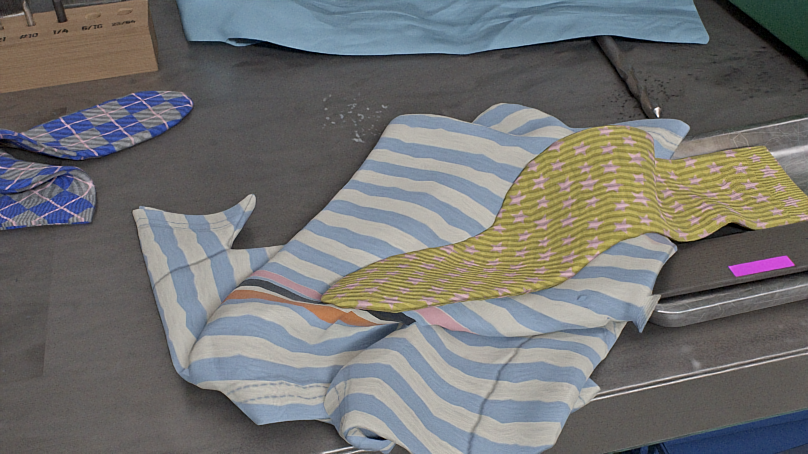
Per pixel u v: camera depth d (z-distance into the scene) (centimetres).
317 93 64.6
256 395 40.0
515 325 43.3
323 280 46.6
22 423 42.2
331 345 43.8
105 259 51.3
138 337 46.2
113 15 68.3
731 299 42.9
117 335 46.4
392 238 48.6
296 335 42.3
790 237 48.3
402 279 44.2
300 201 54.6
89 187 55.5
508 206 50.5
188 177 57.2
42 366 45.0
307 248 48.3
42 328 47.1
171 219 52.3
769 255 47.2
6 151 60.8
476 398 41.4
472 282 44.5
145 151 59.9
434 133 54.0
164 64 69.4
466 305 43.6
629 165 48.6
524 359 42.2
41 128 61.9
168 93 64.8
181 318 45.0
